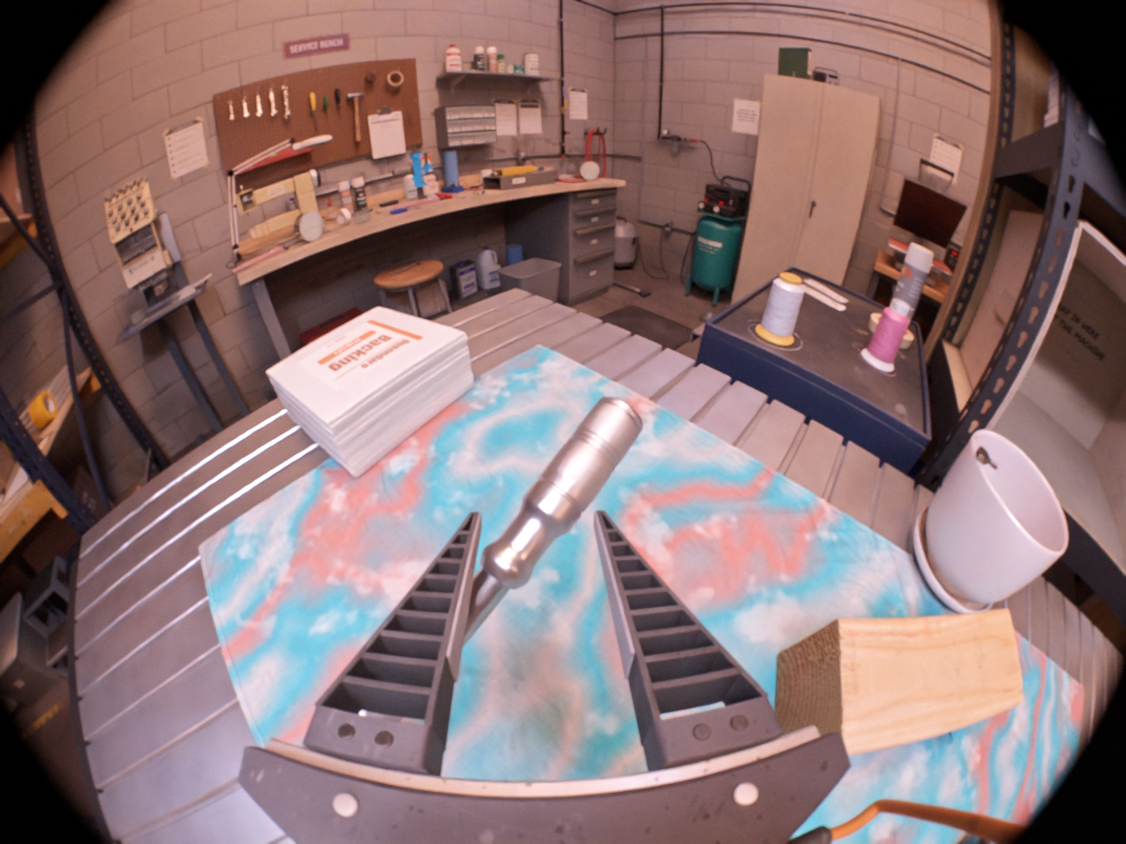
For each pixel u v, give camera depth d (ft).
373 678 0.302
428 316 7.259
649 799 0.169
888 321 1.503
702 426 1.427
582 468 0.535
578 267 8.211
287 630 0.809
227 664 0.687
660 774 0.203
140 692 0.505
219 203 4.061
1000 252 1.123
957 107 2.685
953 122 2.991
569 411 1.502
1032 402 1.262
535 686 0.760
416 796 0.164
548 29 6.036
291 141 3.835
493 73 5.616
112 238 2.250
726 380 1.662
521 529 0.512
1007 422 1.110
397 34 4.276
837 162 4.895
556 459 0.557
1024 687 0.367
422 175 5.675
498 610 0.909
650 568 0.433
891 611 0.776
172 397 4.845
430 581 0.412
